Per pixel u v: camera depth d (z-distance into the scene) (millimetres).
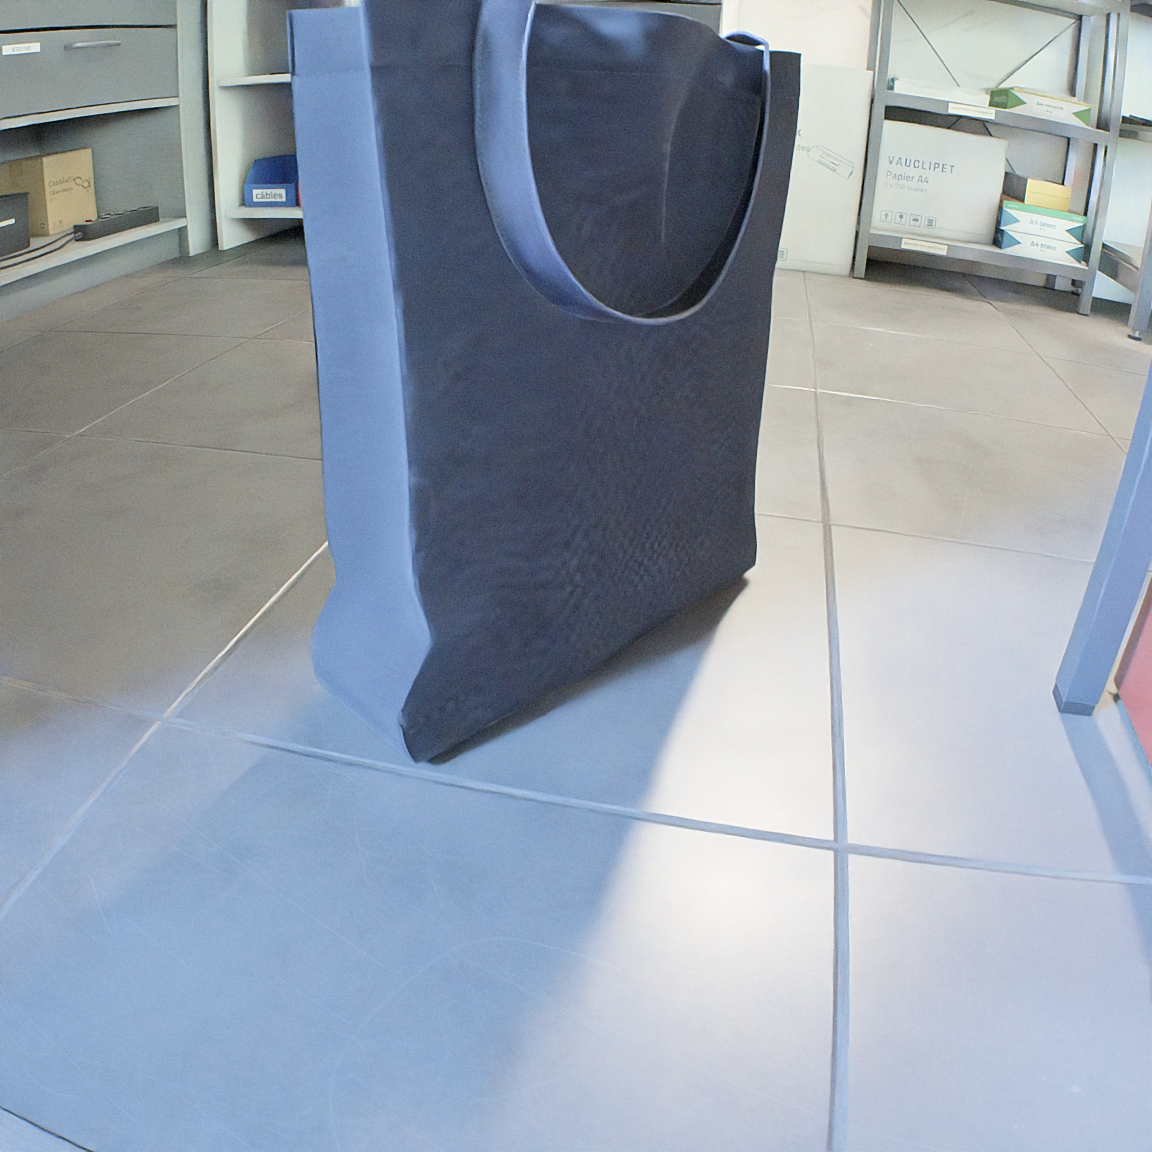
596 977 440
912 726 624
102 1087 360
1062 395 1373
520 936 461
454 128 420
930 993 429
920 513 937
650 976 441
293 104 431
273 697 627
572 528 597
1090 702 627
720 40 544
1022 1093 373
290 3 2217
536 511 565
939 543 877
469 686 578
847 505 945
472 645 569
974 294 2080
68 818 509
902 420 1197
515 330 499
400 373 459
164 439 1045
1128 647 638
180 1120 352
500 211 450
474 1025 412
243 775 556
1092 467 1094
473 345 483
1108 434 1220
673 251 572
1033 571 835
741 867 508
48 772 543
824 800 557
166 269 1991
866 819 543
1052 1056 389
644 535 660
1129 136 1824
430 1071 389
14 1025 380
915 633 731
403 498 537
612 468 605
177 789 540
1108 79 1945
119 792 533
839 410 1217
